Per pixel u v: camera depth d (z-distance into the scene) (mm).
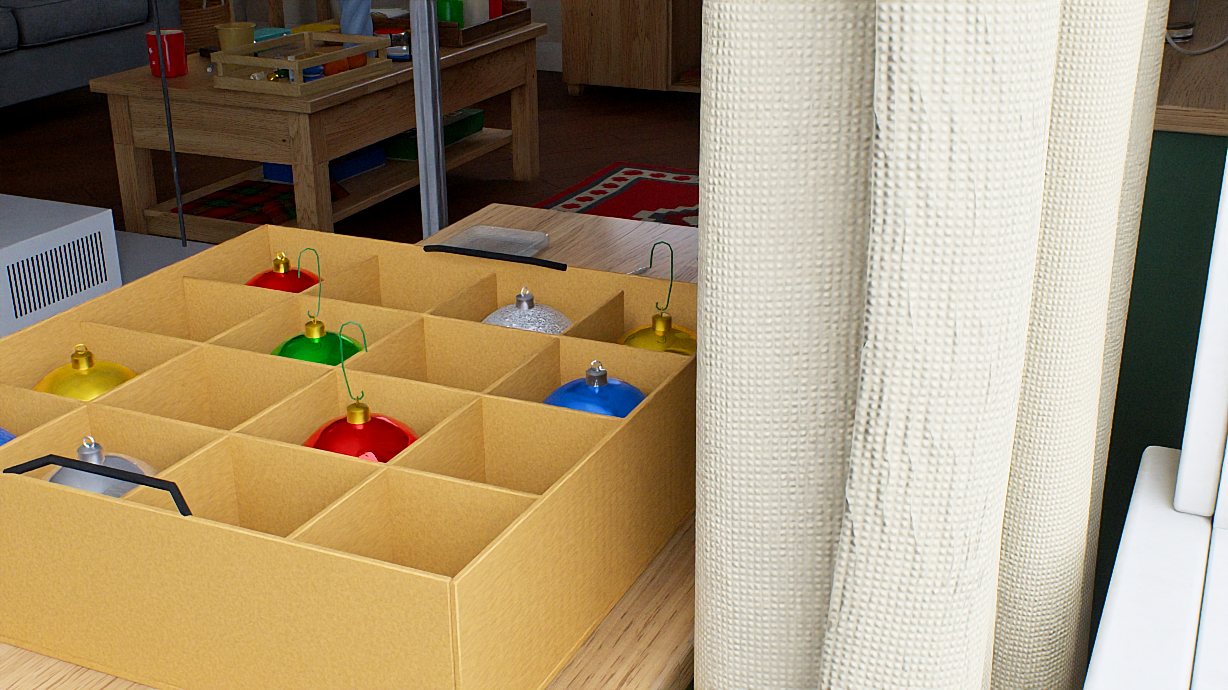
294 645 525
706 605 501
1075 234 559
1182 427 1275
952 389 409
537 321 756
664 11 4837
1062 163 550
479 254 801
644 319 784
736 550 484
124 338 731
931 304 401
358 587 502
